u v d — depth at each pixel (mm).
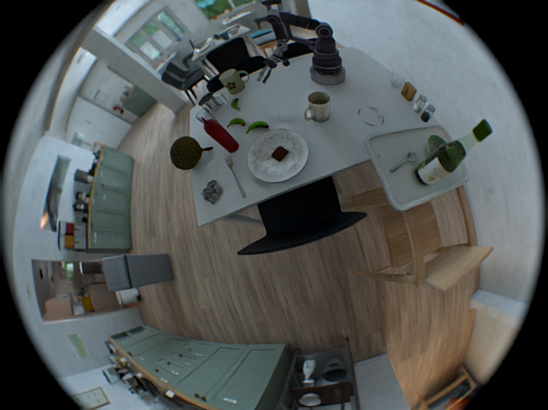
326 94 397
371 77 436
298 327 1082
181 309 1478
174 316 1510
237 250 1339
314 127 490
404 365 637
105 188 1619
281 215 812
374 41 755
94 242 1249
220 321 1301
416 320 746
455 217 744
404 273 885
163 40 1394
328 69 418
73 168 1096
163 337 1279
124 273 961
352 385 462
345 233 1091
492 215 359
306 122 502
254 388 522
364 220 1057
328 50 335
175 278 1549
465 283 578
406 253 489
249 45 1951
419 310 760
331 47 319
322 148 472
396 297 872
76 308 1175
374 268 981
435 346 547
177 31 2102
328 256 1107
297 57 575
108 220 1601
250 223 972
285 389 561
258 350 983
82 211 1251
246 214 1357
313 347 1007
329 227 476
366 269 1000
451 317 565
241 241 1338
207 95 612
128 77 949
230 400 411
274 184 506
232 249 1355
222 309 1311
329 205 737
